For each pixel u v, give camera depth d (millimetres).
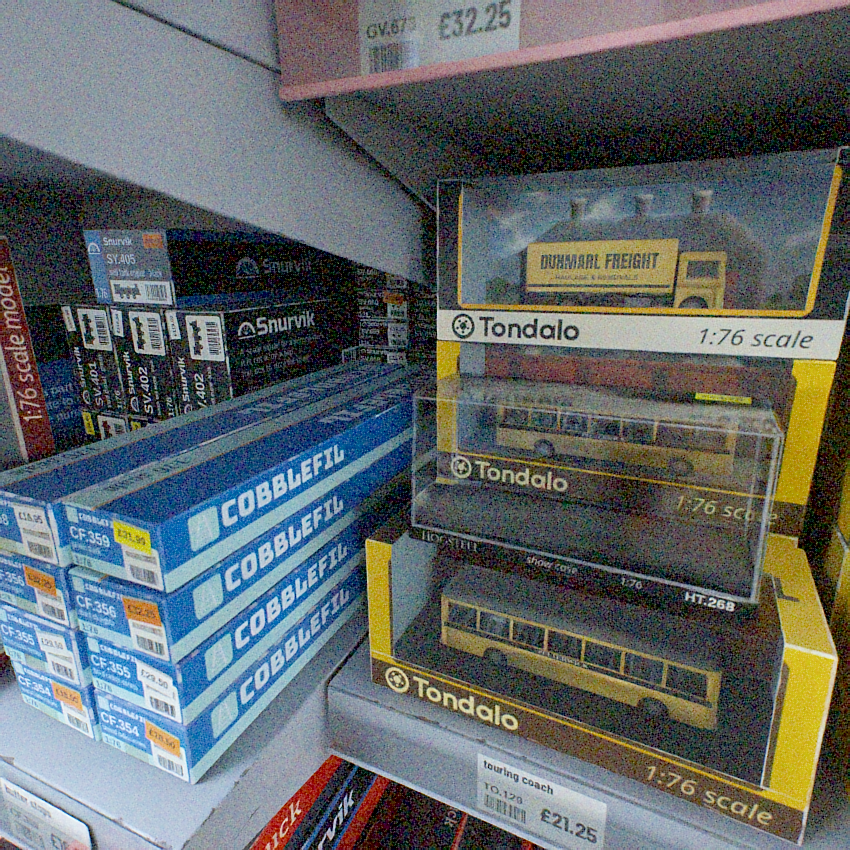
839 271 253
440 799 292
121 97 175
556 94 271
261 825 286
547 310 309
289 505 297
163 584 232
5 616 286
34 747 282
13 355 314
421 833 557
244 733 285
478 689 283
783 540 290
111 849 249
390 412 388
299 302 505
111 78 172
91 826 251
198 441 323
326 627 346
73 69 162
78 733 289
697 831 239
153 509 238
